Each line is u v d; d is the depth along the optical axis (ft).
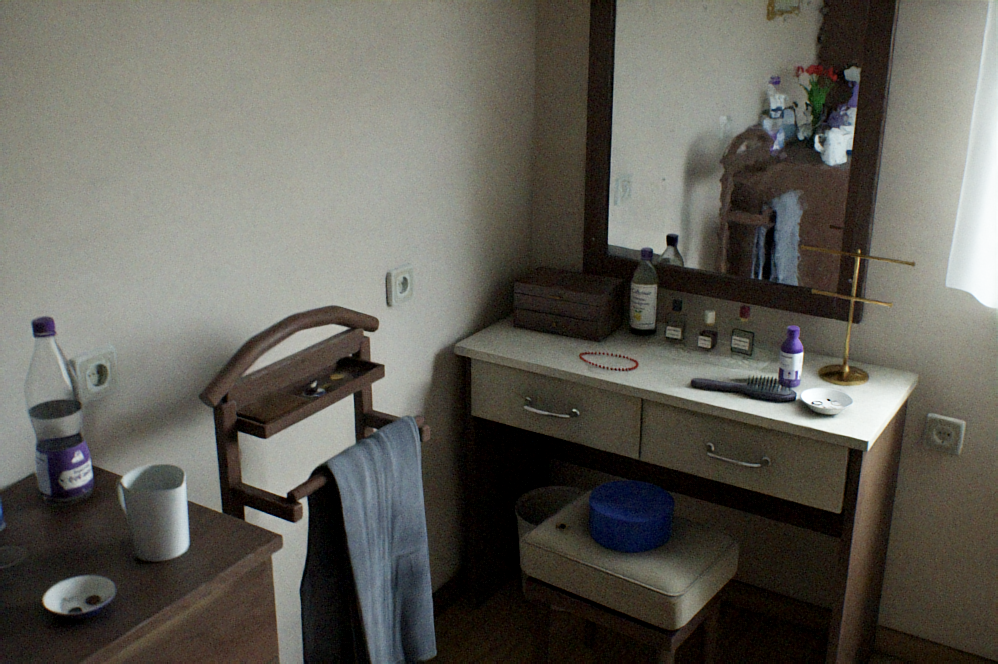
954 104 7.856
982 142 7.535
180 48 6.286
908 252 8.318
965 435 8.483
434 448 9.319
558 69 9.429
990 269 7.519
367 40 7.634
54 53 5.617
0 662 4.429
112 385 6.256
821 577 9.481
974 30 7.653
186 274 6.636
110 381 6.240
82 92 5.797
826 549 9.381
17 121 5.513
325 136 7.453
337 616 6.747
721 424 7.977
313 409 6.460
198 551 5.206
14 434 5.831
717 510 9.838
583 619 9.767
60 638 4.577
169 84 6.267
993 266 7.490
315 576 6.524
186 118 6.416
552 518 8.593
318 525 6.472
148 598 4.847
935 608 9.013
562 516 8.591
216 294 6.874
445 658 9.248
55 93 5.664
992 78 7.387
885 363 8.654
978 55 7.685
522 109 9.507
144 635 4.698
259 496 6.184
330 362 6.841
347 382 6.716
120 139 6.054
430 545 9.550
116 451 6.433
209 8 6.410
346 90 7.546
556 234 9.907
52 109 5.666
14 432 5.829
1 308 5.630
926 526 8.855
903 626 9.208
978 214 7.684
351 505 6.390
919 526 8.886
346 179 7.718
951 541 8.781
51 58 5.608
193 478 6.999
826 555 9.397
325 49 7.296
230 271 6.939
